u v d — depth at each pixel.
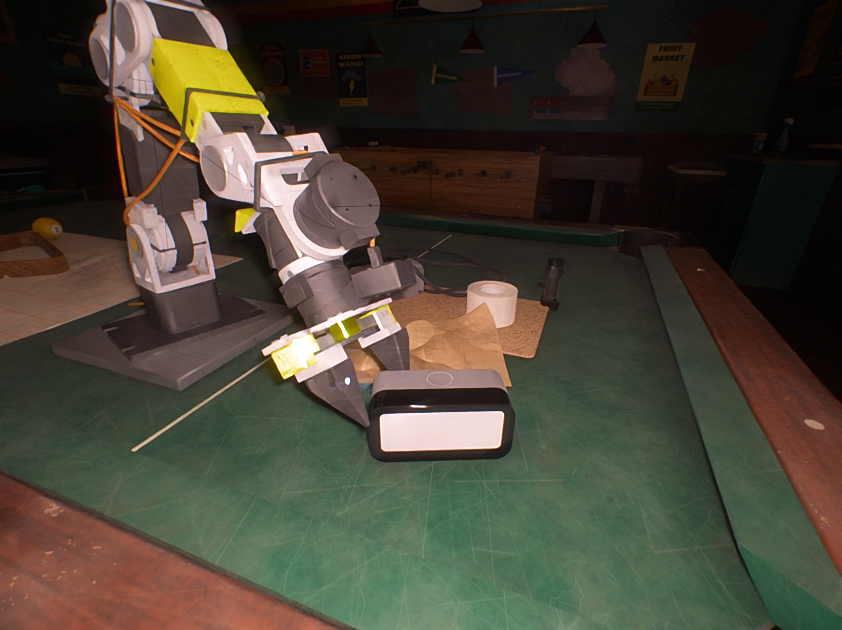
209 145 0.339
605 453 0.393
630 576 0.285
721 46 3.888
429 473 0.367
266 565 0.247
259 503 0.289
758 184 2.865
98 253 0.968
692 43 3.951
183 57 0.356
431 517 0.325
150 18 0.350
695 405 0.401
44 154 4.258
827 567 0.251
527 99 4.630
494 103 4.764
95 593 0.229
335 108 5.460
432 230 1.254
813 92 3.171
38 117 4.164
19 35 3.933
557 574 0.285
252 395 0.469
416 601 0.230
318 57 5.271
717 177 3.789
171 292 0.533
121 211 1.446
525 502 0.340
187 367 0.492
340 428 0.420
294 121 5.743
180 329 0.553
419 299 0.732
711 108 4.094
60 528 0.266
